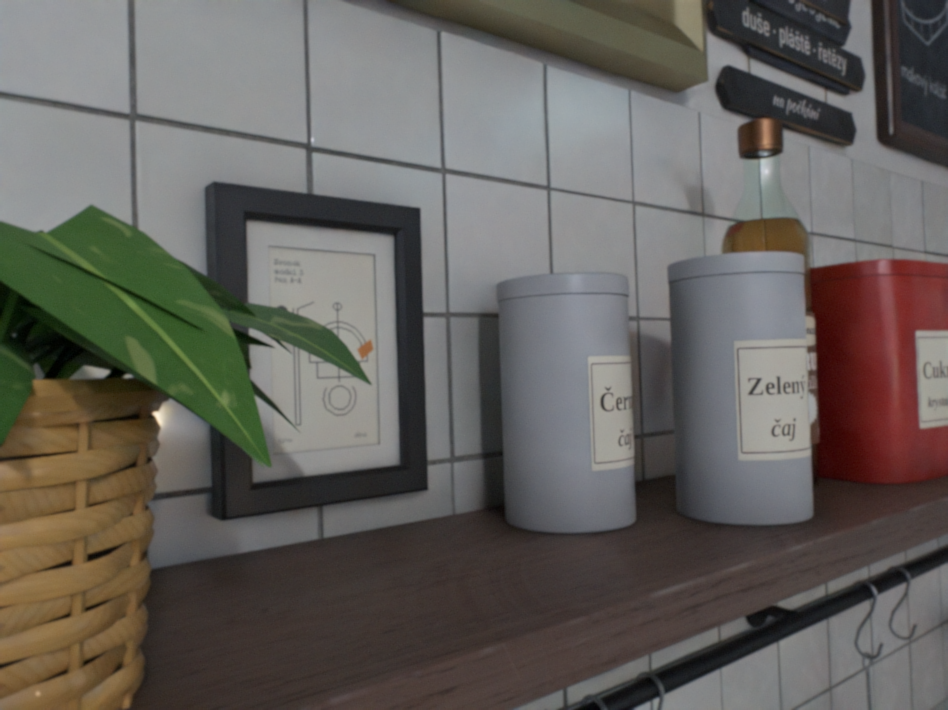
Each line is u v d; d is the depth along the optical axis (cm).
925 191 101.1
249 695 23.0
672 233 66.9
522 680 27.1
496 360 53.8
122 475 21.3
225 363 17.6
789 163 79.5
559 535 43.3
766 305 44.3
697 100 71.1
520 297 45.0
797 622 66.7
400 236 47.0
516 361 45.3
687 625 33.1
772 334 44.3
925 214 100.8
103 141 38.2
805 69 82.4
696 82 66.4
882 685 88.6
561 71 58.8
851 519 45.1
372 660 25.4
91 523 19.8
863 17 93.2
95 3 38.2
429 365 50.1
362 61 47.7
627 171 63.3
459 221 52.1
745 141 58.5
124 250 18.6
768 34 77.0
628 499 45.1
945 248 104.6
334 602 32.0
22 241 16.2
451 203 51.7
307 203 43.0
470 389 52.2
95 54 38.1
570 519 43.5
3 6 35.7
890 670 90.0
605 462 43.9
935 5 104.9
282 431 42.6
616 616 30.3
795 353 44.8
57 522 19.1
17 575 18.4
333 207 44.0
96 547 20.5
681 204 67.8
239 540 41.8
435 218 50.8
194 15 41.2
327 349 24.5
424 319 50.0
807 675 78.3
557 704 56.2
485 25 53.8
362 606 31.3
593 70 62.3
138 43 39.4
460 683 25.4
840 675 82.5
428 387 50.0
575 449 43.5
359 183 47.3
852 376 58.3
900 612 92.0
